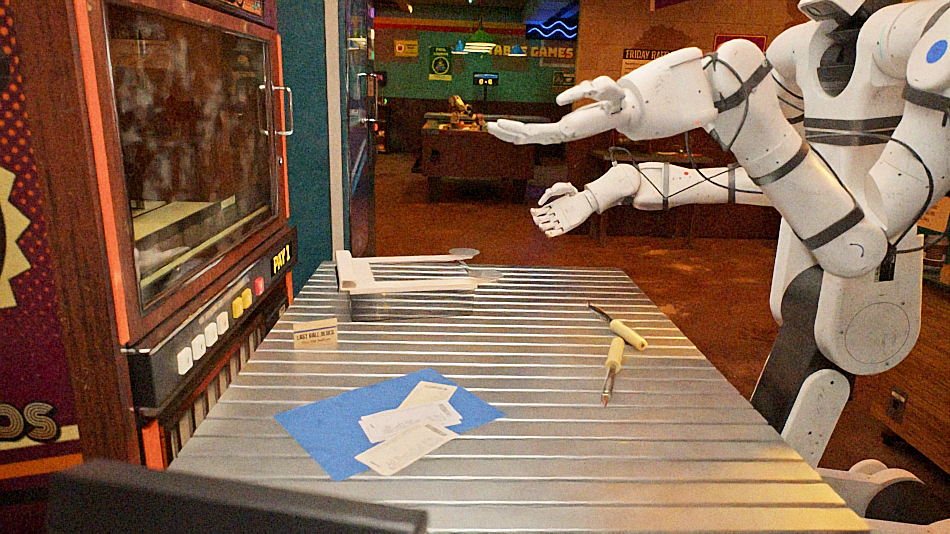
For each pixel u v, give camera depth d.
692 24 5.153
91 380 0.853
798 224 0.870
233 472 0.811
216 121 1.603
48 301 0.819
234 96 1.587
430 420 0.951
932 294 2.046
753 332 3.390
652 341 1.300
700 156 5.037
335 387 1.051
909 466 2.179
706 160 4.951
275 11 1.541
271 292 1.564
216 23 1.157
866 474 1.344
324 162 2.109
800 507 0.793
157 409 0.898
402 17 11.588
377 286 1.312
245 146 1.623
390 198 7.104
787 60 1.107
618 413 0.999
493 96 12.049
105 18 0.783
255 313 1.434
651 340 1.305
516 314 1.429
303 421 0.939
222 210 1.353
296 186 2.128
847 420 2.481
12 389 0.851
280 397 1.010
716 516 0.760
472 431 0.930
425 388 1.056
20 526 0.912
